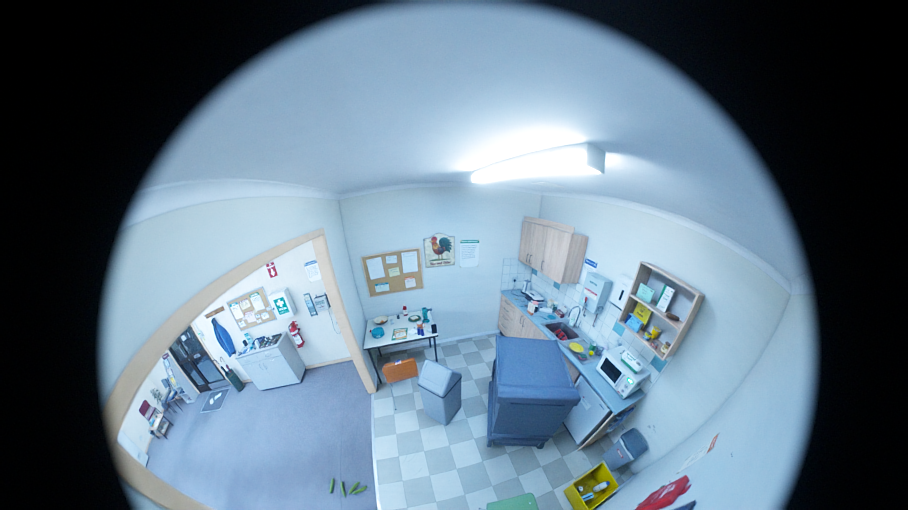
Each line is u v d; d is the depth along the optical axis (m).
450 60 0.109
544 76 0.126
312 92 0.108
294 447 2.052
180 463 1.075
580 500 1.450
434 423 2.487
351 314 2.265
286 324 2.577
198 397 2.318
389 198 2.025
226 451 1.698
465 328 3.702
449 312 3.392
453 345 3.678
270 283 2.103
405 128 0.433
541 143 0.537
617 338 1.908
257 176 0.374
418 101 0.262
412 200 2.125
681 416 1.165
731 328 0.635
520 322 3.010
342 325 2.048
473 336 3.858
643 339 1.382
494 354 3.483
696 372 1.014
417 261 2.682
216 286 0.361
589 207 1.743
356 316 2.494
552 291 2.898
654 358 1.468
